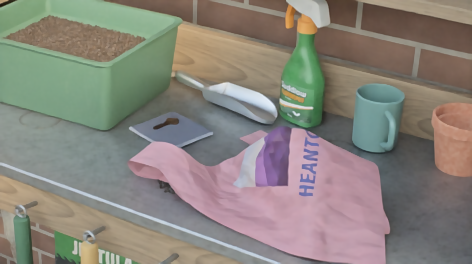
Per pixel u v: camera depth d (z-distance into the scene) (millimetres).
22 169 1337
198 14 1673
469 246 1199
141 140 1434
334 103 1542
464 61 1444
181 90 1611
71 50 1527
